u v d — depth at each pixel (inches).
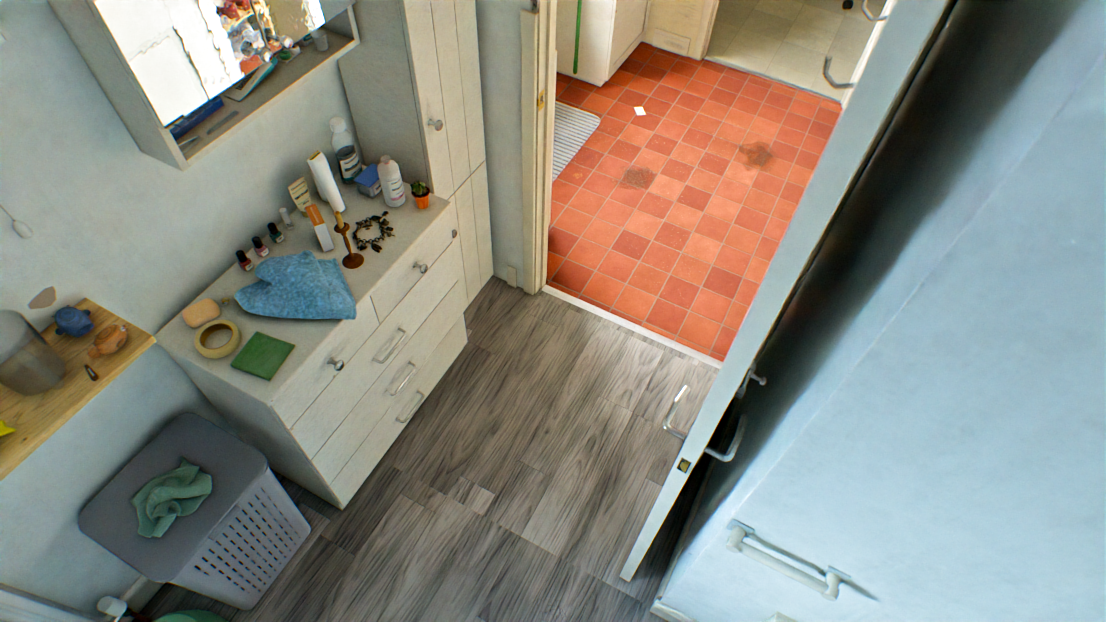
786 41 165.33
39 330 51.64
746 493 47.59
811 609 56.08
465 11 69.03
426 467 89.76
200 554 61.84
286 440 67.83
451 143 77.96
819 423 35.69
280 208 71.71
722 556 56.71
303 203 70.90
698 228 121.58
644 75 151.89
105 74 46.44
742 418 52.99
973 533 36.37
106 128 50.06
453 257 82.54
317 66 61.26
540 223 97.09
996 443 30.21
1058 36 21.77
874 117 23.06
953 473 33.33
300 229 71.21
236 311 63.99
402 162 77.51
